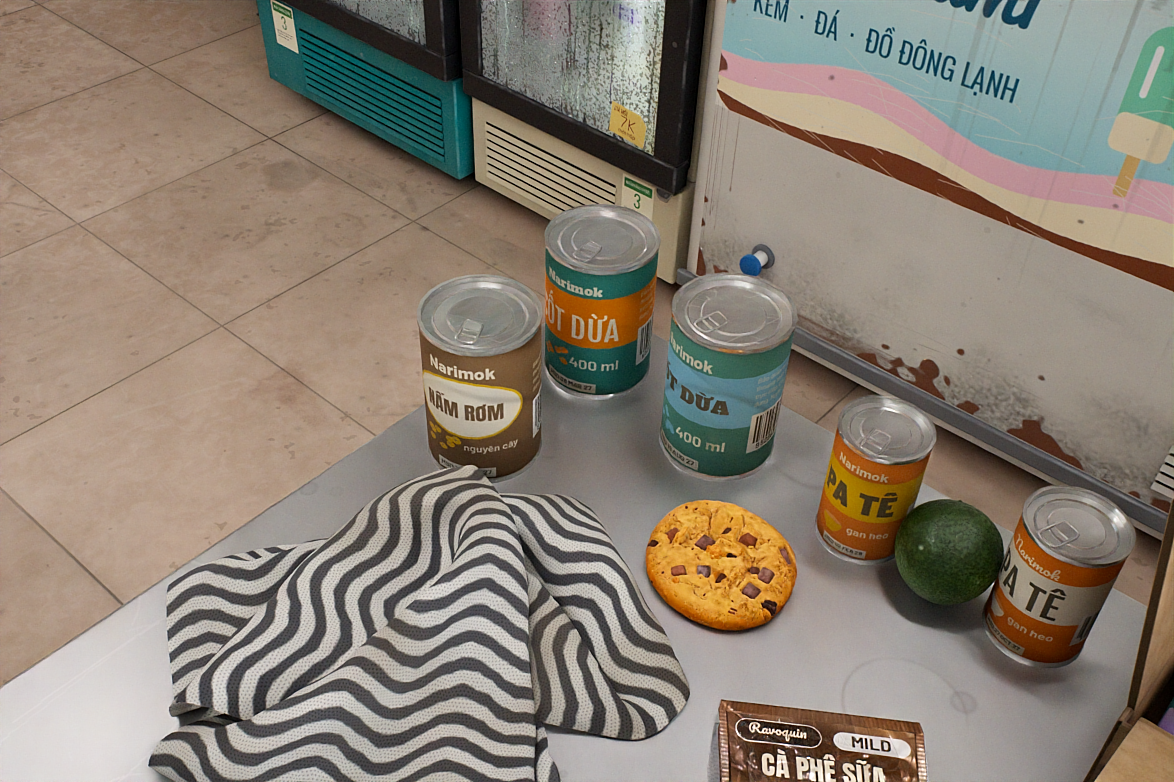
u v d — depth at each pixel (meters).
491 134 2.252
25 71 2.755
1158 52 1.362
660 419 0.814
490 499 0.689
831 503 0.710
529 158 2.205
